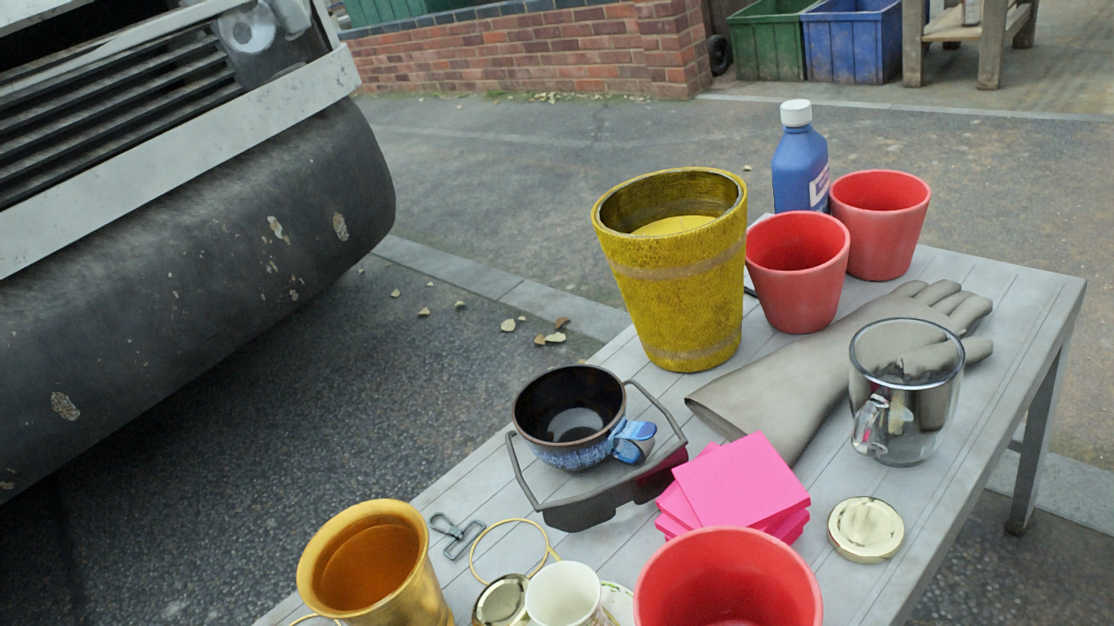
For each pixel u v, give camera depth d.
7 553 1.519
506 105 3.676
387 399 1.639
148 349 1.182
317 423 1.634
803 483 0.513
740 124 2.513
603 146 2.702
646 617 0.372
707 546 0.400
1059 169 1.647
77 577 1.379
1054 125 1.852
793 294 0.616
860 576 0.432
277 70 1.351
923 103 2.238
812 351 0.594
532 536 0.548
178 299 1.202
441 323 1.874
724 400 0.577
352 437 1.549
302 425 1.644
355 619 0.414
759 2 2.975
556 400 0.635
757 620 0.417
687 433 0.596
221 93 1.223
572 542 0.531
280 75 1.348
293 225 1.348
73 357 1.096
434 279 2.115
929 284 0.667
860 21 2.401
